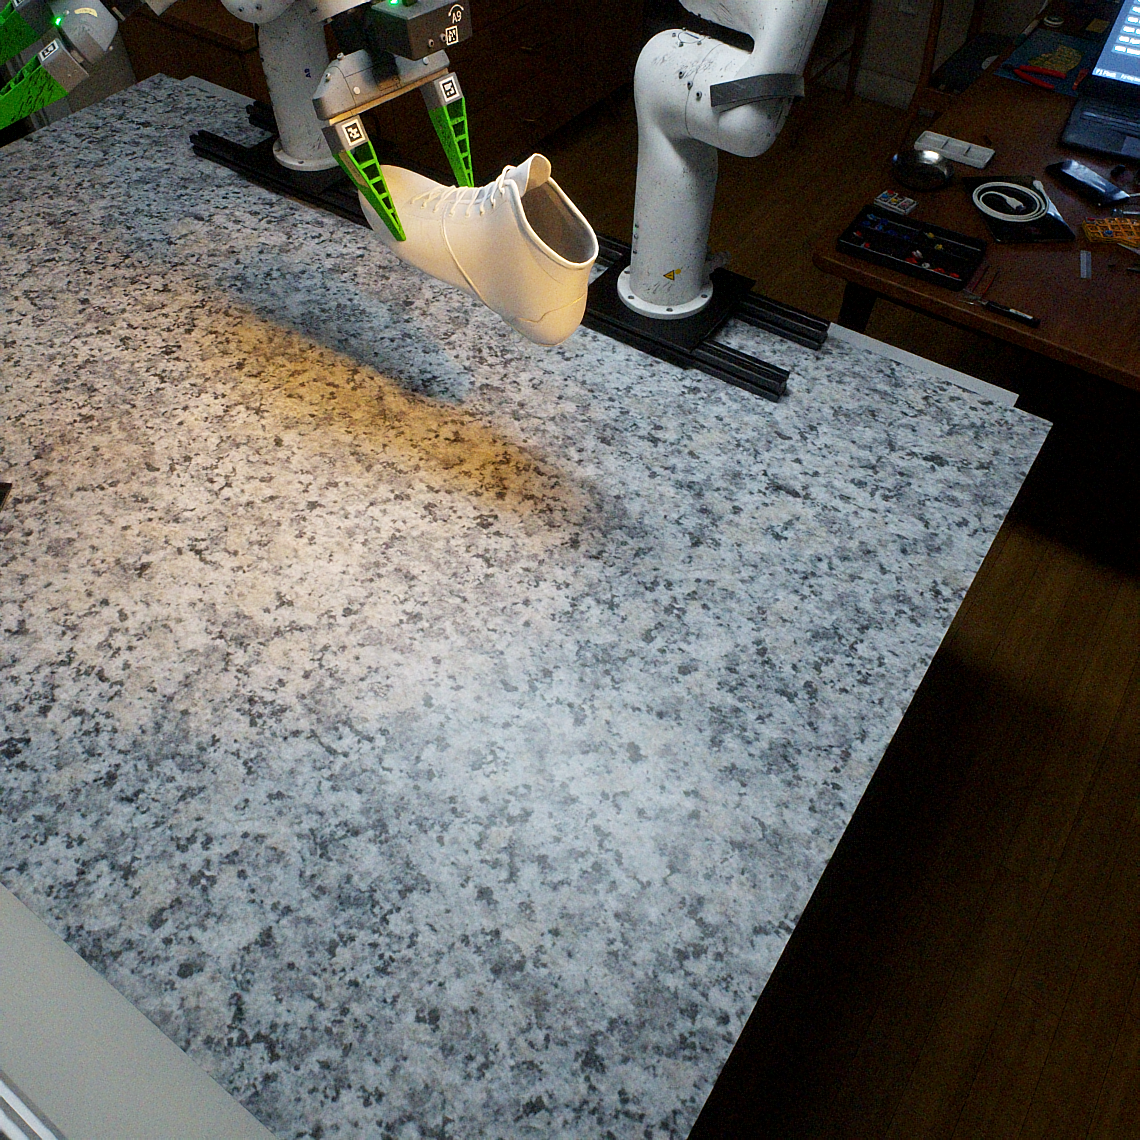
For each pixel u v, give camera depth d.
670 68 0.958
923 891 1.606
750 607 0.940
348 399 1.129
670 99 0.970
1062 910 1.587
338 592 0.948
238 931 0.739
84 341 1.194
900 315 2.612
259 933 0.738
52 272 1.287
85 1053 0.367
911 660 0.902
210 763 0.829
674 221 1.080
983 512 1.023
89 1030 0.427
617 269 1.239
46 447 1.074
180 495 1.029
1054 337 1.368
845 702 0.873
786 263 2.764
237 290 1.264
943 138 1.714
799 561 0.978
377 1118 0.660
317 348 1.189
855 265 1.477
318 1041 0.690
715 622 0.928
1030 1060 1.444
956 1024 1.475
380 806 0.805
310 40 1.270
